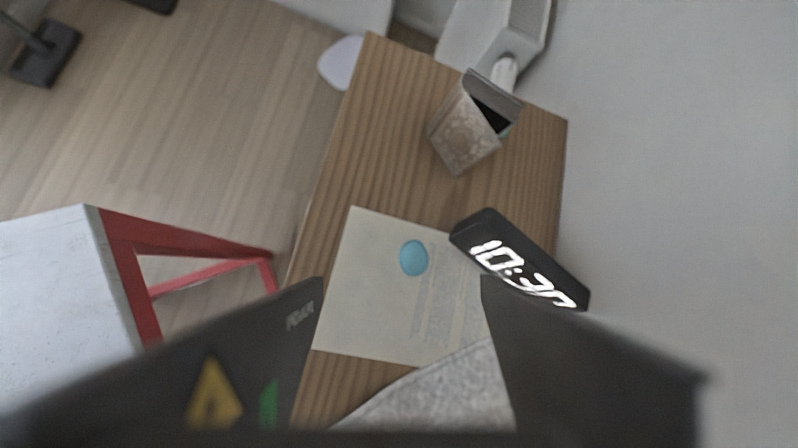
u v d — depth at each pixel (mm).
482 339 320
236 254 619
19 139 872
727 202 220
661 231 260
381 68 343
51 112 906
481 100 256
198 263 953
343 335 282
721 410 192
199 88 1043
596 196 340
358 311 289
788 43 211
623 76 350
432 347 305
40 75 882
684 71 280
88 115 933
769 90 214
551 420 51
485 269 324
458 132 291
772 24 223
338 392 272
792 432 163
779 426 168
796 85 201
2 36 865
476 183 355
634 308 264
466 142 291
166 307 909
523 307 63
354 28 1213
